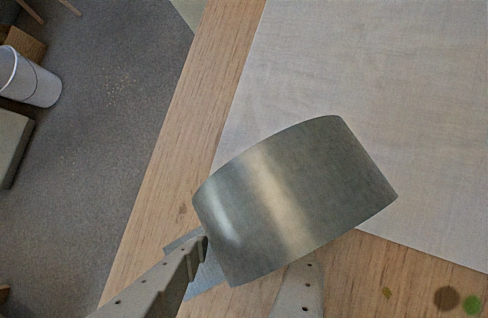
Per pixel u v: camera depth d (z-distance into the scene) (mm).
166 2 1417
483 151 139
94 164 1366
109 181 1318
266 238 83
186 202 186
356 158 93
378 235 146
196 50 207
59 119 1501
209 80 198
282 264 80
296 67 178
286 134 89
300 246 79
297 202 82
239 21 199
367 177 90
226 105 190
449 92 148
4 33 1641
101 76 1463
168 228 186
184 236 181
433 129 148
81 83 1500
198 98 198
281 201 83
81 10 1611
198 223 180
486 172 137
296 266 91
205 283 171
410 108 153
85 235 1303
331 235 78
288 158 86
